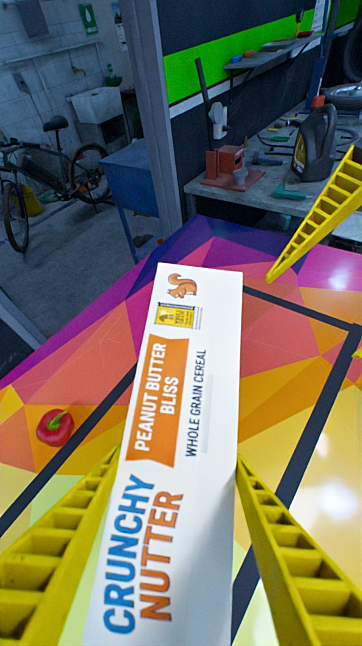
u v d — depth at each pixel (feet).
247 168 4.390
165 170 3.995
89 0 10.514
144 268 3.218
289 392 2.001
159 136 3.653
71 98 11.084
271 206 3.581
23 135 10.637
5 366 3.087
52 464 1.886
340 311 2.425
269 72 4.880
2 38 9.005
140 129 14.907
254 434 1.841
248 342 2.337
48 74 10.446
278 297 2.632
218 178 4.194
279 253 3.071
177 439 0.450
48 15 9.720
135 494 0.415
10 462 1.933
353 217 6.014
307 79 6.284
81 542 0.274
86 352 2.499
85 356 2.470
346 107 5.138
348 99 5.057
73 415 2.106
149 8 2.694
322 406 1.903
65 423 1.869
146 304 2.811
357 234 5.771
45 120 11.025
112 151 12.460
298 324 2.392
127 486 0.420
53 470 1.859
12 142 6.924
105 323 2.710
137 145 5.610
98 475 0.395
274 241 3.231
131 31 2.913
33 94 10.334
